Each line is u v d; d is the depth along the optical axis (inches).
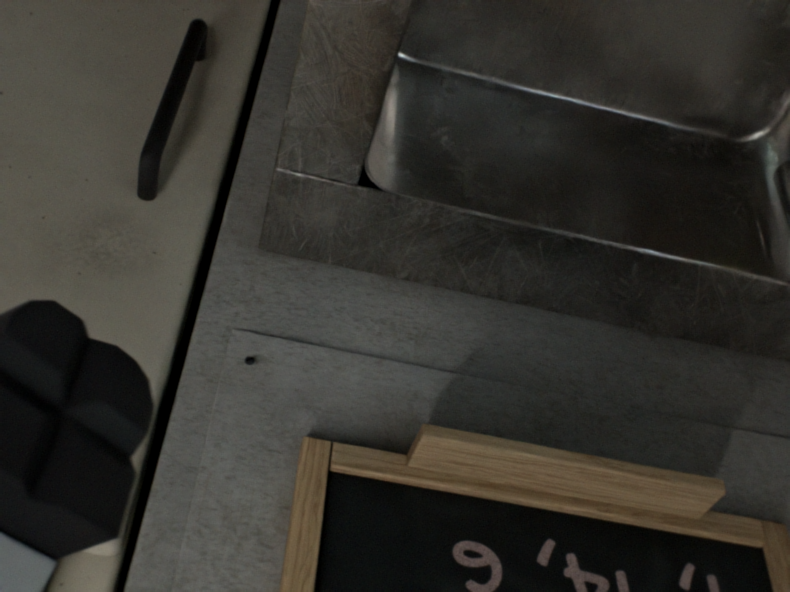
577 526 27.58
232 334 29.53
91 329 28.22
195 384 28.08
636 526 28.11
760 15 32.87
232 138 35.93
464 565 25.81
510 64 34.92
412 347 31.21
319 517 25.34
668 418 31.84
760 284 32.03
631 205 32.57
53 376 3.23
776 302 32.66
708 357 34.51
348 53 25.99
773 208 34.10
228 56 38.96
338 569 24.79
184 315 29.92
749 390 33.90
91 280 29.44
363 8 24.91
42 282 28.91
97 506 3.19
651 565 27.33
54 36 36.96
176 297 29.85
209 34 39.65
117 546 24.76
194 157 34.37
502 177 31.78
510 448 26.30
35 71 35.30
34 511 3.10
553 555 26.73
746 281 31.95
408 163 31.01
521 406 30.56
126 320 28.76
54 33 37.08
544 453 26.48
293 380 28.95
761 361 35.09
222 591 23.99
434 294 33.10
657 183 33.84
